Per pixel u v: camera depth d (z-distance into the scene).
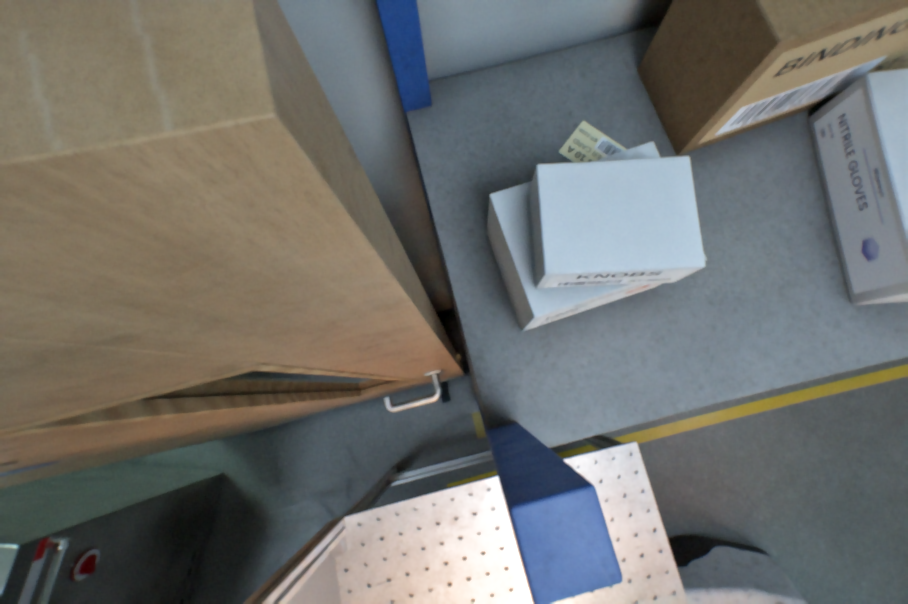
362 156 0.650
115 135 0.078
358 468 1.965
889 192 0.420
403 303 0.248
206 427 0.862
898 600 1.879
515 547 1.182
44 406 0.277
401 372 0.779
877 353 0.455
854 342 0.457
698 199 0.488
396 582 1.166
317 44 0.446
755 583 1.582
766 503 1.944
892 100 0.432
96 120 0.078
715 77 0.410
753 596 1.532
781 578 1.647
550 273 0.317
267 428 1.999
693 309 0.464
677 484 1.956
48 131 0.078
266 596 0.769
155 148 0.080
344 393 1.124
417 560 1.176
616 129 0.505
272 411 0.915
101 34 0.081
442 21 0.457
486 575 1.170
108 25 0.082
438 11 0.445
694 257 0.319
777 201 0.487
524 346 0.455
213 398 0.568
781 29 0.344
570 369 0.451
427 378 1.300
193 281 0.143
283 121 0.082
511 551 1.180
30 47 0.081
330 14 0.419
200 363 0.268
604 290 0.365
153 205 0.097
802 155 0.498
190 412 0.519
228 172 0.092
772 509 1.940
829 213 0.483
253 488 1.950
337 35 0.442
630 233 0.322
